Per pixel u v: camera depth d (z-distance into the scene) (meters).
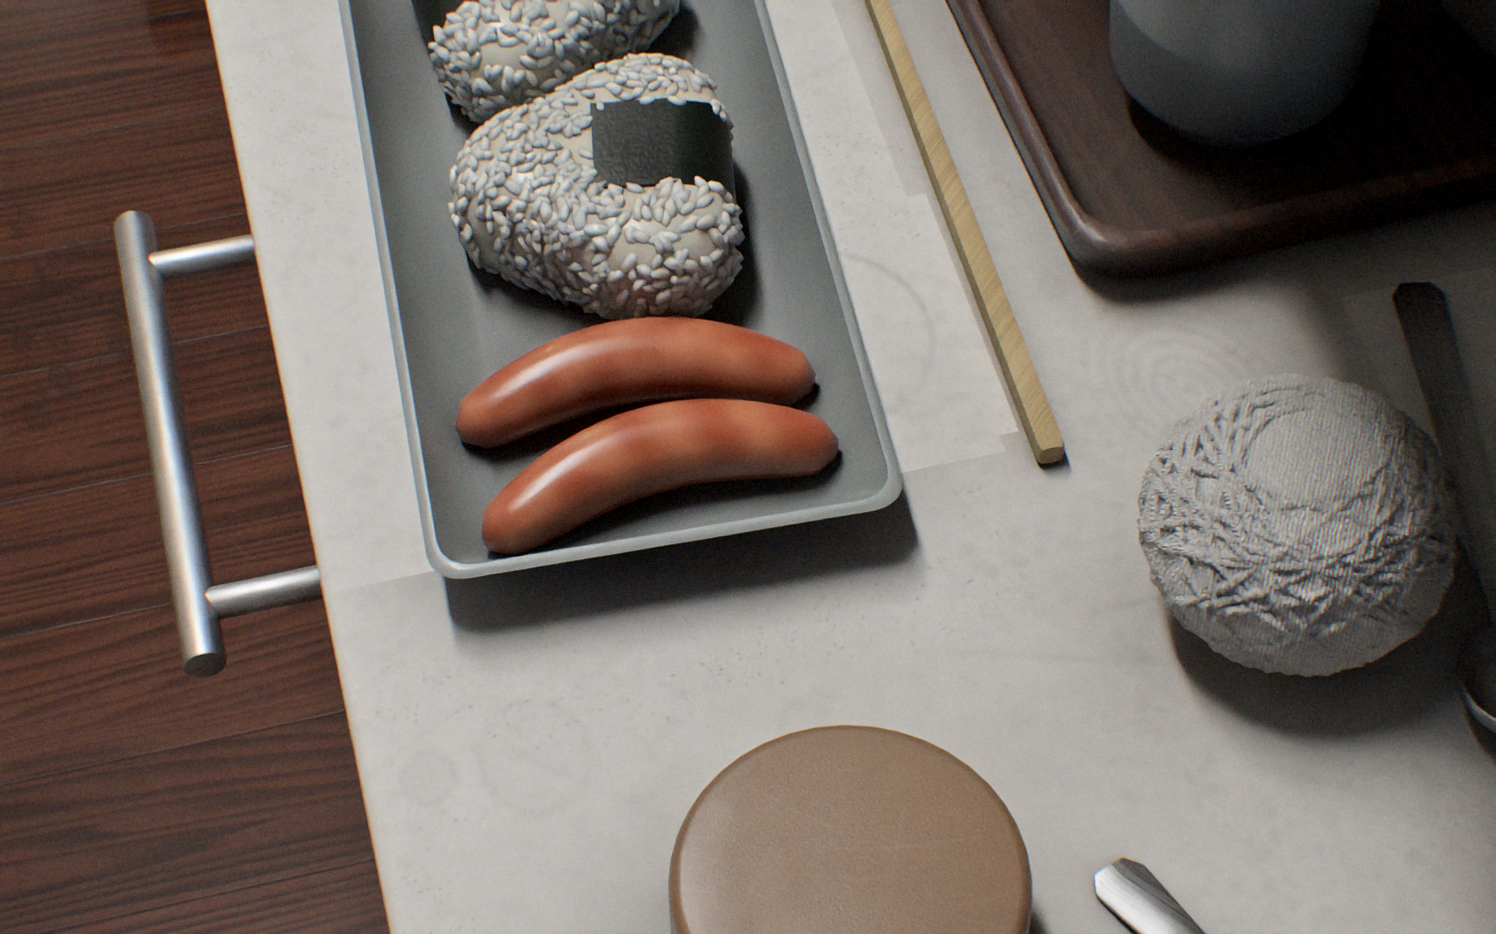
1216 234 0.711
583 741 0.645
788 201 0.725
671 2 0.758
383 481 0.690
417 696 0.653
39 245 1.896
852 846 0.597
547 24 0.732
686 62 0.723
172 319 1.856
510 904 0.620
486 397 0.679
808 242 0.714
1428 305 0.718
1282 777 0.638
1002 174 0.749
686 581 0.672
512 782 0.639
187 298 1.867
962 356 0.712
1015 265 0.730
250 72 0.775
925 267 0.730
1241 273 0.728
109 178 1.932
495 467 0.685
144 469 1.782
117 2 2.035
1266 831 0.630
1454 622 0.663
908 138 0.757
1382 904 0.618
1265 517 0.618
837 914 0.588
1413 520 0.621
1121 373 0.708
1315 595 0.615
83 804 1.637
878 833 0.599
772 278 0.719
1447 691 0.651
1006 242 0.735
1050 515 0.682
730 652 0.659
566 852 0.628
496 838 0.630
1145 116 0.753
